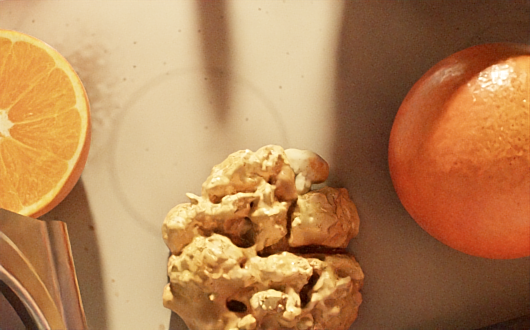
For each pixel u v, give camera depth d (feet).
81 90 0.530
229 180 0.569
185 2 0.674
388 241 0.650
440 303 0.644
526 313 0.657
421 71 0.701
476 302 0.651
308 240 0.571
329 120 0.669
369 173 0.663
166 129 0.639
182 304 0.566
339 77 0.682
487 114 0.448
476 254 0.526
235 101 0.657
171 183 0.628
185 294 0.563
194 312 0.557
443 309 0.643
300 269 0.542
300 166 0.586
